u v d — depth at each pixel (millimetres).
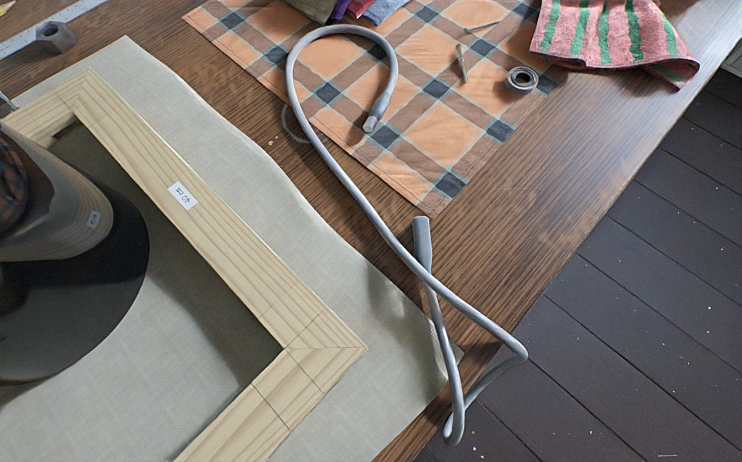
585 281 1149
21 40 378
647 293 1129
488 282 264
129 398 238
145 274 269
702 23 366
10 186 177
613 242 1200
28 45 377
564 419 996
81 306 221
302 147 316
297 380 223
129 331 255
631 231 1215
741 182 1278
